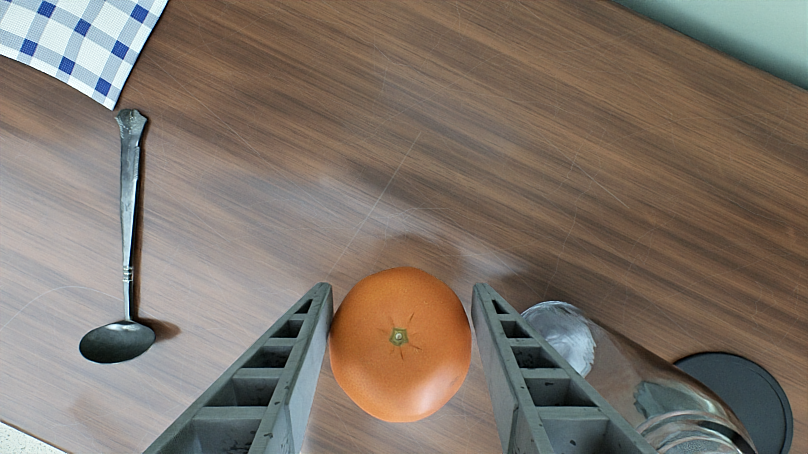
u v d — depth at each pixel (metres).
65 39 0.278
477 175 0.277
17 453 1.180
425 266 0.280
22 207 0.286
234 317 0.285
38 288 0.287
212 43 0.279
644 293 0.277
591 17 0.272
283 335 0.125
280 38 0.277
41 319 0.288
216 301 0.285
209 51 0.279
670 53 0.271
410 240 0.280
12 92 0.283
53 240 0.286
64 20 0.278
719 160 0.273
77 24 0.278
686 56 0.271
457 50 0.275
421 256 0.280
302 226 0.281
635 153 0.274
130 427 0.289
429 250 0.280
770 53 0.279
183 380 0.287
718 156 0.273
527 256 0.278
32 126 0.284
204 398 0.095
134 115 0.279
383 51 0.276
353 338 0.135
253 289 0.284
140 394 0.288
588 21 0.272
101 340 0.278
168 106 0.281
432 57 0.275
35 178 0.285
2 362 0.290
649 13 0.294
